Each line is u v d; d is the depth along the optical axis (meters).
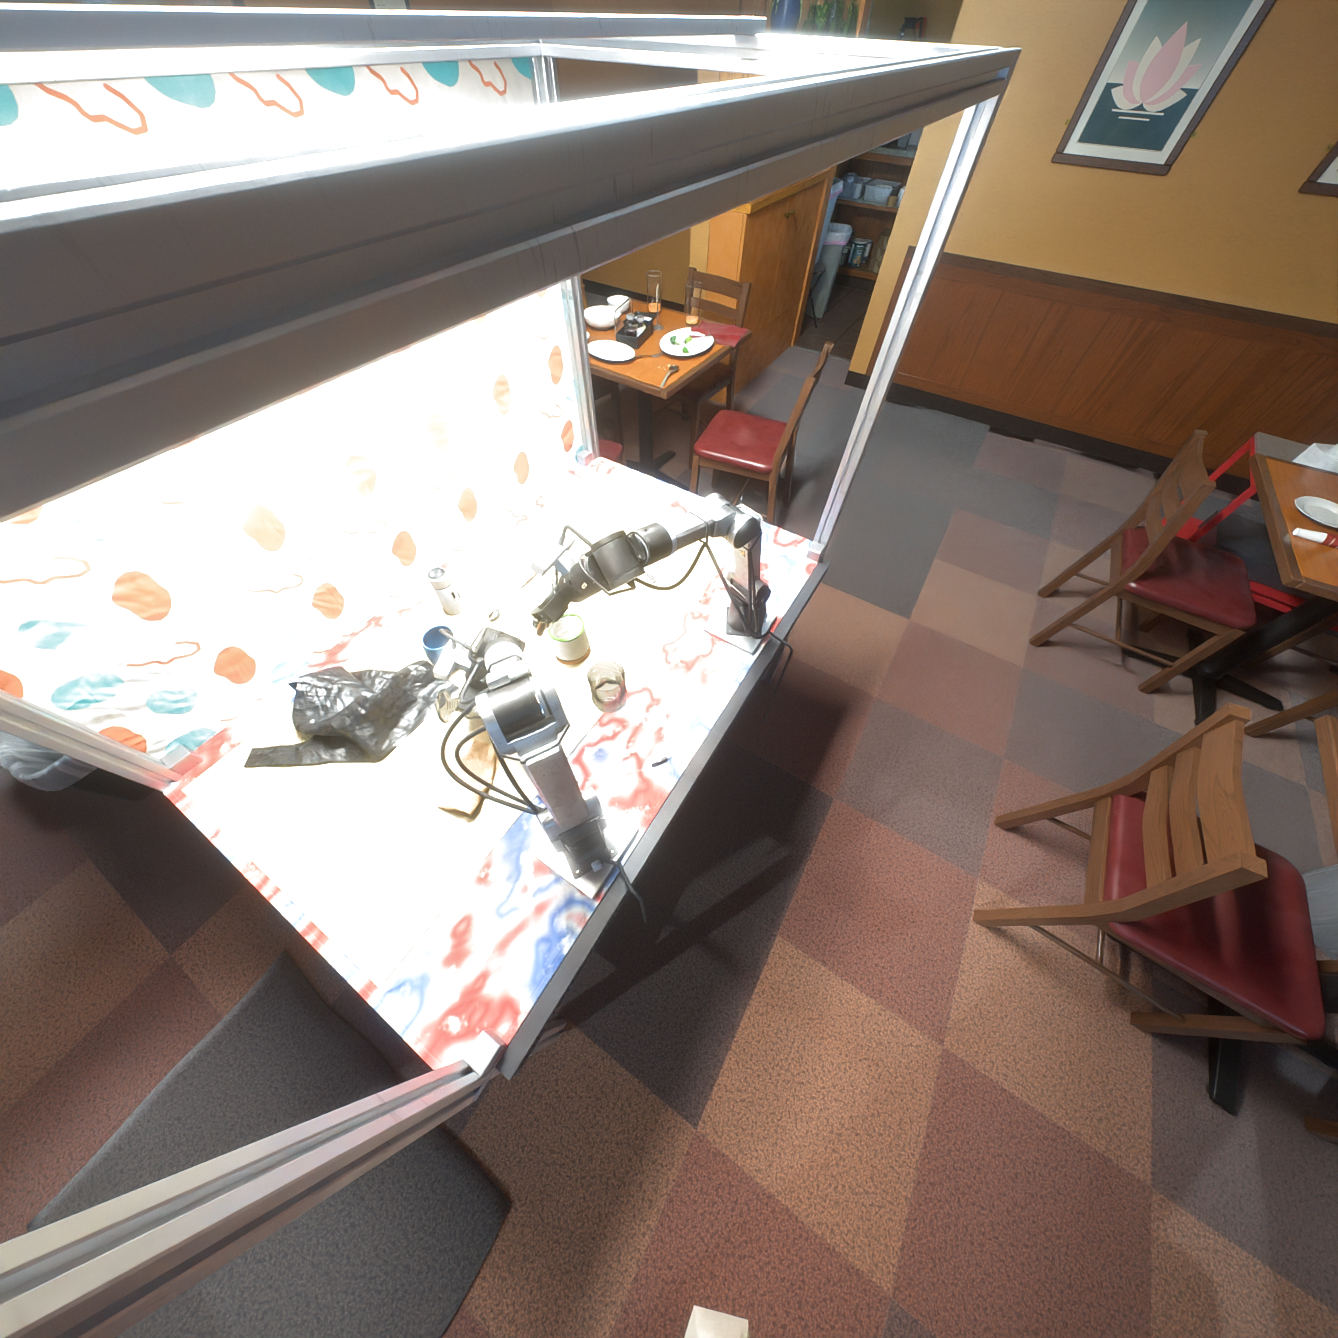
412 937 0.784
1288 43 1.850
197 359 0.105
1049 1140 1.180
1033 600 2.276
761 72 0.763
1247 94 1.964
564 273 0.177
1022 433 3.176
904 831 1.619
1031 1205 1.115
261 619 0.968
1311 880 1.483
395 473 1.071
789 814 1.645
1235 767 0.898
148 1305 0.245
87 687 0.784
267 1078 1.209
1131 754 1.808
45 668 0.731
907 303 0.872
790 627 1.204
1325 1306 1.037
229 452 0.803
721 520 0.766
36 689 0.733
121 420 0.099
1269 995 0.990
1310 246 2.128
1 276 0.080
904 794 1.696
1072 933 1.449
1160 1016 1.252
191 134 0.622
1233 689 1.953
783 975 1.370
